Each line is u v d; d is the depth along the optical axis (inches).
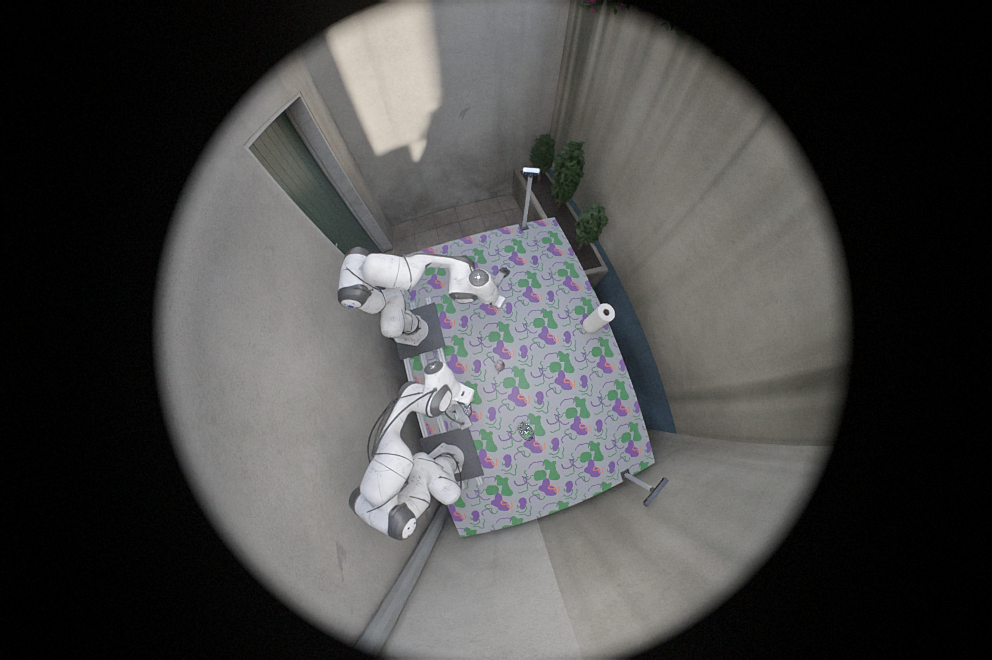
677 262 46.29
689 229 38.91
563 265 57.76
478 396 48.40
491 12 23.88
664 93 24.63
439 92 49.42
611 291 81.34
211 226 11.48
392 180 78.99
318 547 15.43
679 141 29.61
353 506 17.11
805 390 16.70
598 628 10.69
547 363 50.58
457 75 44.78
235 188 14.35
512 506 41.44
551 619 14.38
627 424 46.53
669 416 62.00
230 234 15.11
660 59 18.66
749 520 13.54
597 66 34.12
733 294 32.45
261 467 14.30
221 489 7.64
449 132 66.86
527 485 42.91
